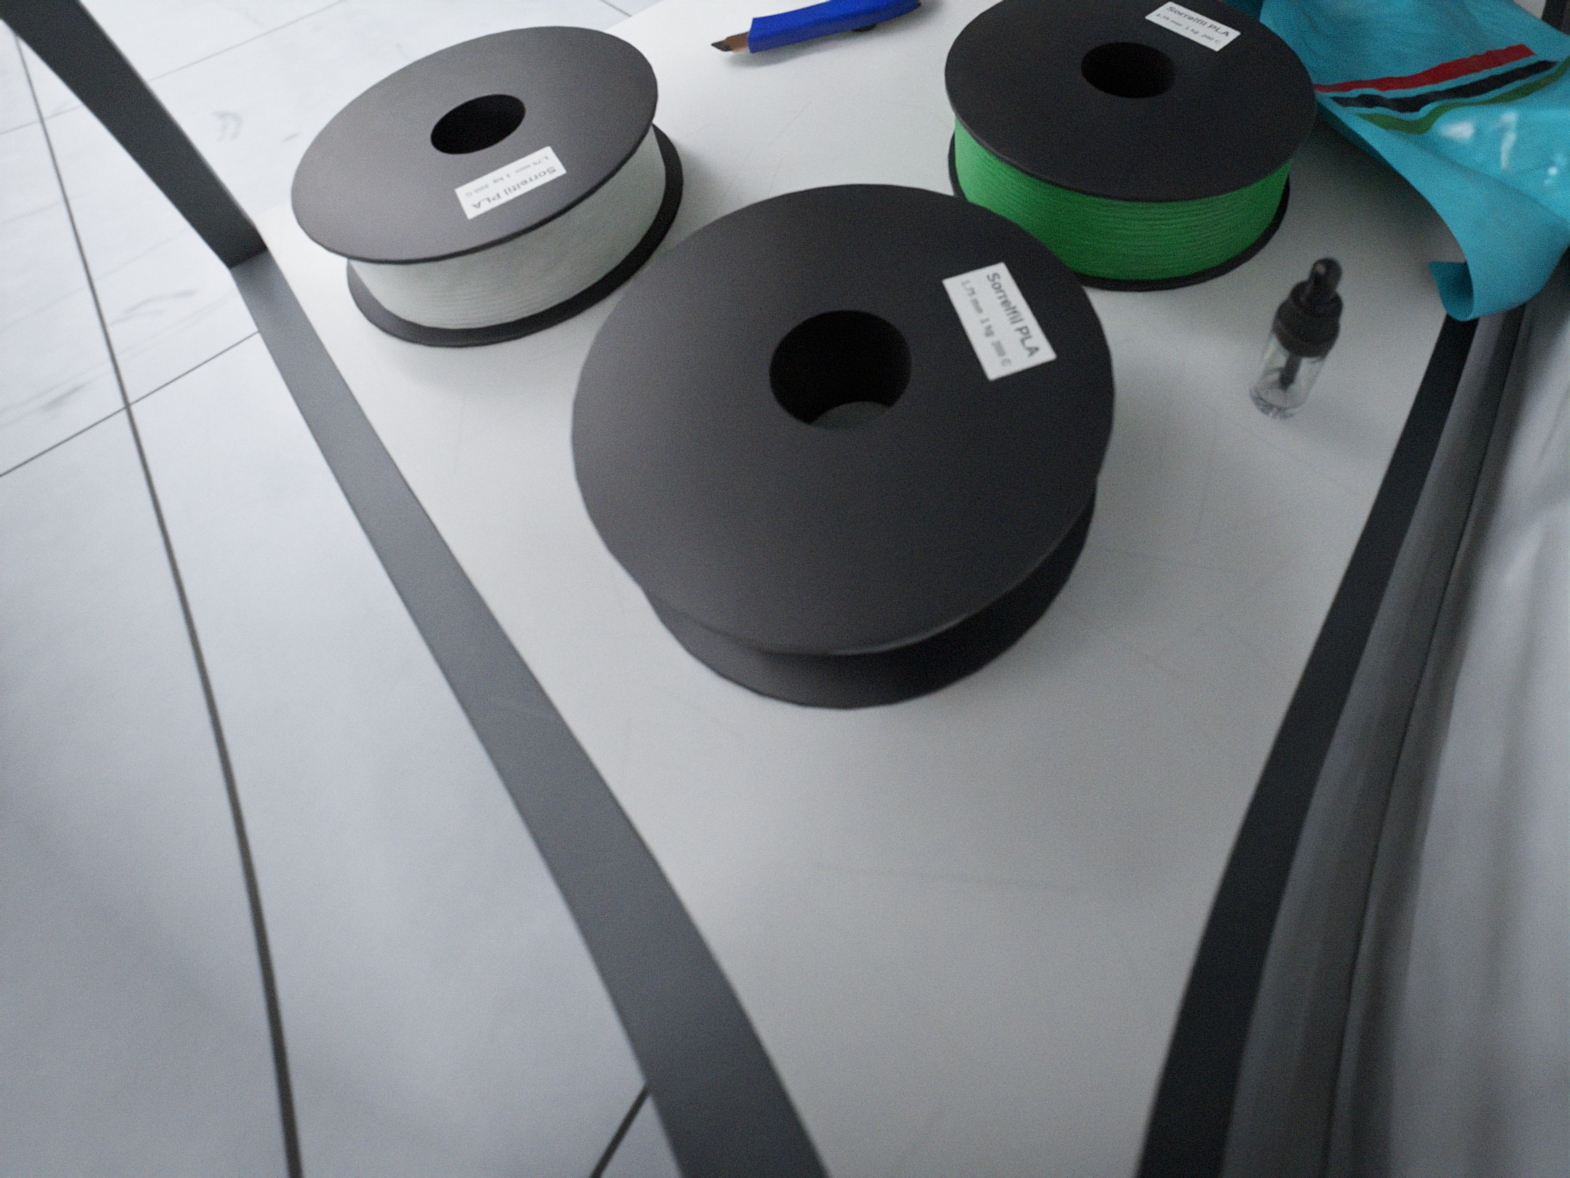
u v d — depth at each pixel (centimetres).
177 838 37.7
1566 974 16.5
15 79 96.6
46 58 35.7
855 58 57.7
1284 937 30.6
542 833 24.1
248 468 52.9
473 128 44.8
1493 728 23.9
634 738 24.8
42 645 44.7
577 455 26.6
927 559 23.7
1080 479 25.6
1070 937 20.7
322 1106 31.5
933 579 23.2
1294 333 30.5
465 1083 31.5
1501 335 47.6
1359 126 42.0
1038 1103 18.7
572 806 24.6
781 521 24.8
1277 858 26.2
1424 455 38.2
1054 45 46.3
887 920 21.1
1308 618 27.1
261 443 54.4
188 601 46.0
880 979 20.3
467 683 27.5
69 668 43.7
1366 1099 22.7
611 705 25.6
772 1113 19.8
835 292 32.5
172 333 62.7
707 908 21.4
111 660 43.8
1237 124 40.1
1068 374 29.0
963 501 25.2
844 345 33.1
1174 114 40.9
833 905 21.4
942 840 22.5
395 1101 31.3
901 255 34.0
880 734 24.8
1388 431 32.9
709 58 58.3
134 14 110.4
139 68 97.8
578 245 39.4
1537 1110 16.2
